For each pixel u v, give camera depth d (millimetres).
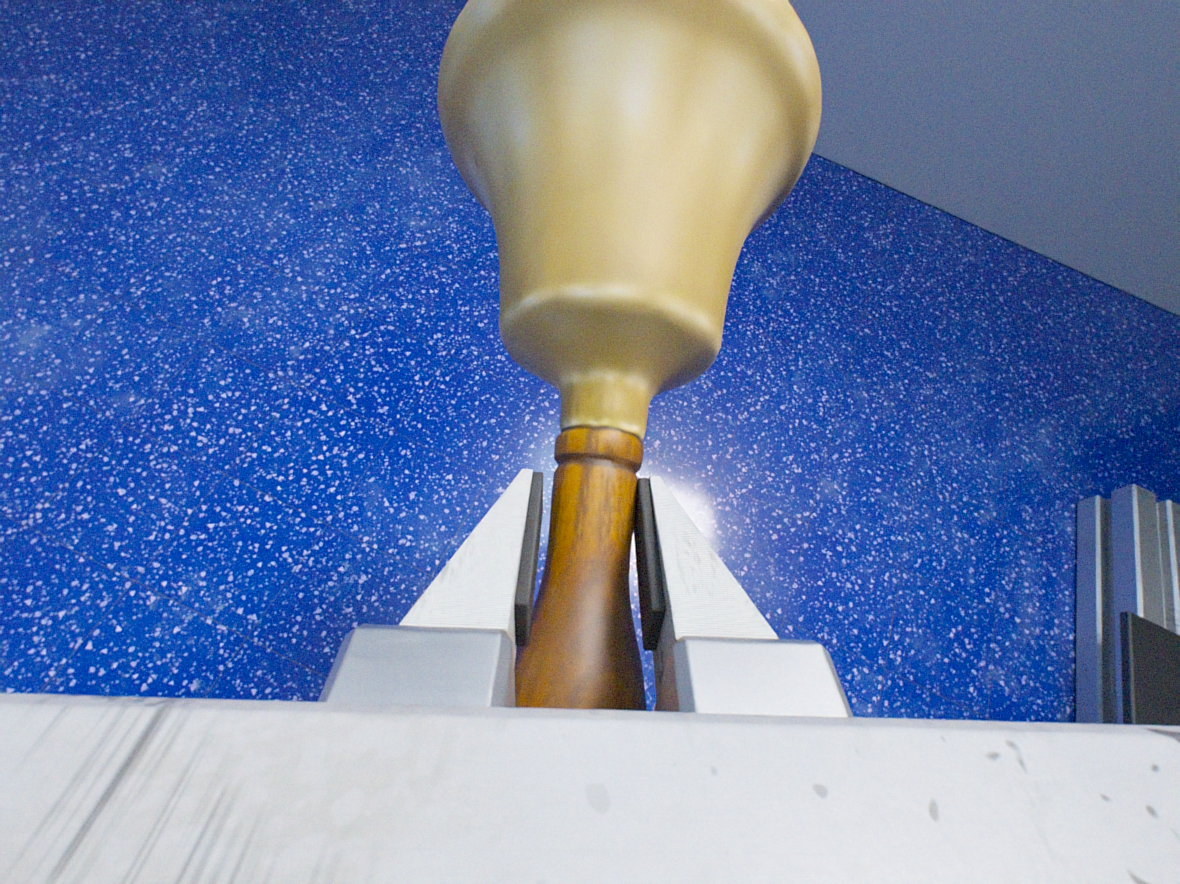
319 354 337
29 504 276
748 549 329
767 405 375
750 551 328
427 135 432
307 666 266
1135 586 317
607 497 91
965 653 323
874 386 398
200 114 403
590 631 84
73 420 296
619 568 90
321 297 354
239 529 287
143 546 276
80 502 280
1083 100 395
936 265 465
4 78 388
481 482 319
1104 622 328
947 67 411
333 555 289
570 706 78
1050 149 427
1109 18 356
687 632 68
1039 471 390
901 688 308
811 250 448
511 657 63
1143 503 341
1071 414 418
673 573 76
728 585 75
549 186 92
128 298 332
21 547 267
